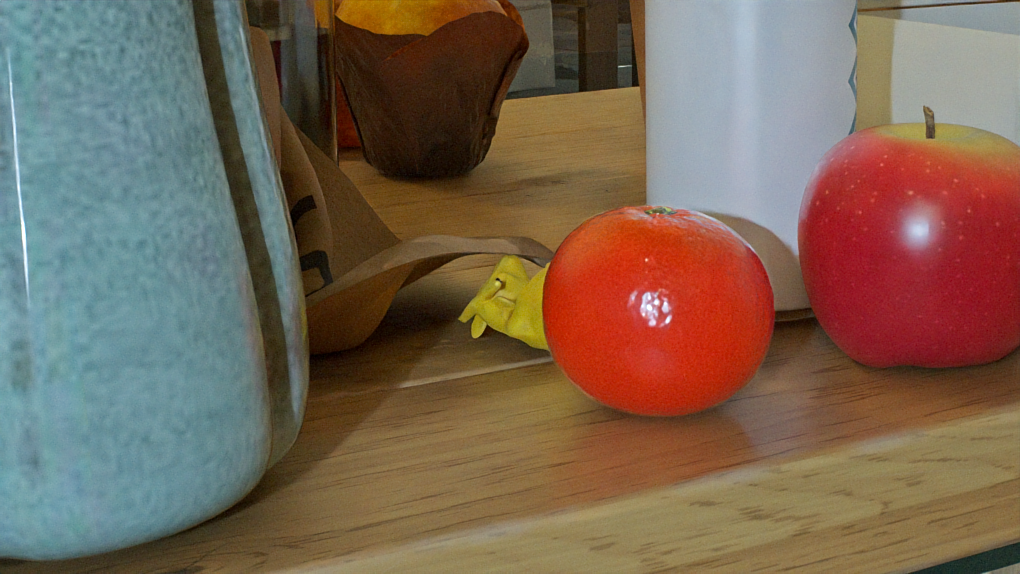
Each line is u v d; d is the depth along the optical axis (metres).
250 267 0.519
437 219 0.887
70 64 0.462
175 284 0.479
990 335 0.627
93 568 0.488
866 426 0.587
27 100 0.458
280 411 0.528
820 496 0.566
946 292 0.617
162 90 0.480
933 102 0.813
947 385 0.625
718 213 0.687
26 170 0.458
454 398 0.622
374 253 0.763
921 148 0.624
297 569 0.488
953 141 0.627
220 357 0.490
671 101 0.690
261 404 0.506
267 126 0.529
